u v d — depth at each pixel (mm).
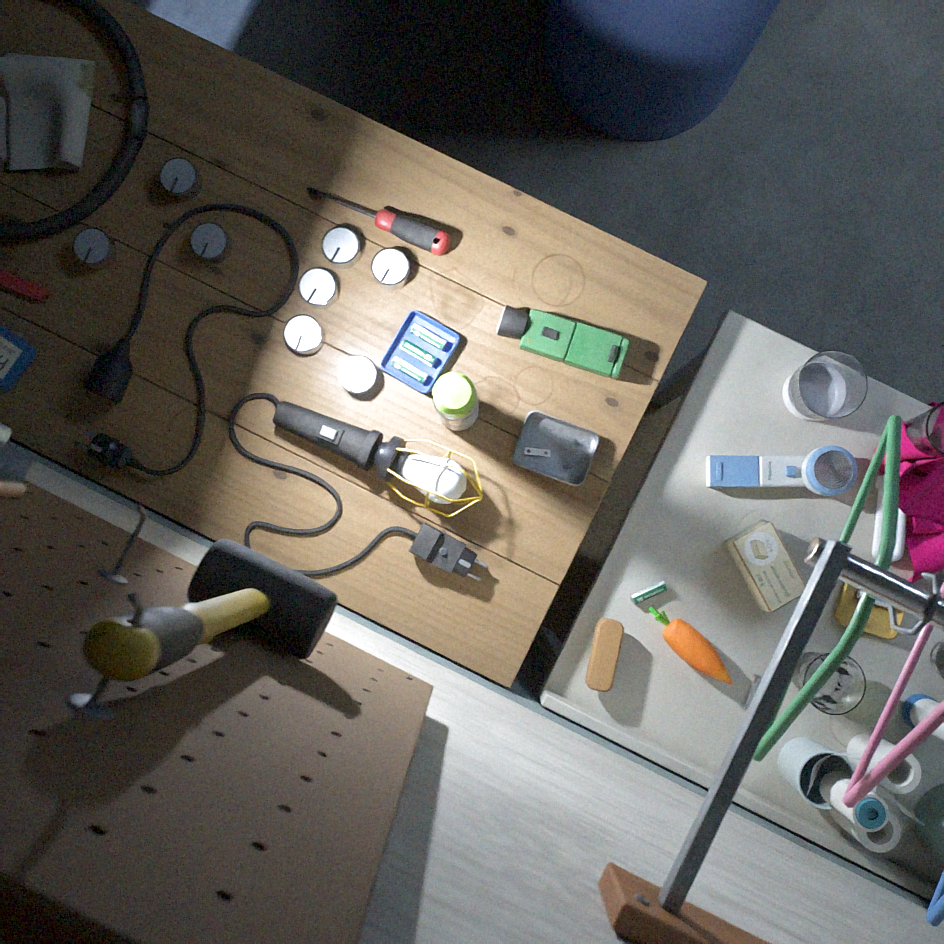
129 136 1245
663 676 1265
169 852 337
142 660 423
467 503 1231
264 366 1245
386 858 497
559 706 1216
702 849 574
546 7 2186
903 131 2157
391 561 1229
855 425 1278
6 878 278
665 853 795
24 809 318
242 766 450
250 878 347
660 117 2041
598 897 601
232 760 452
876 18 2171
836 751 1257
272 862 368
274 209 1255
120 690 471
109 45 1270
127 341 1223
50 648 481
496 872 556
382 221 1229
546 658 1498
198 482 1239
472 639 1223
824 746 1200
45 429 1246
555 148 2169
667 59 1786
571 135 2170
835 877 1063
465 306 1244
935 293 2137
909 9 2171
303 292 1224
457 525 1230
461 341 1242
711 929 579
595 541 1824
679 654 1238
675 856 801
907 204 2148
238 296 1250
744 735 577
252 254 1253
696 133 2165
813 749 1186
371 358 1243
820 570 583
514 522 1229
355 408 1240
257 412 1242
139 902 297
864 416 1278
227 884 335
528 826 679
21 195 1262
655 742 1261
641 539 1275
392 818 481
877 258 2143
